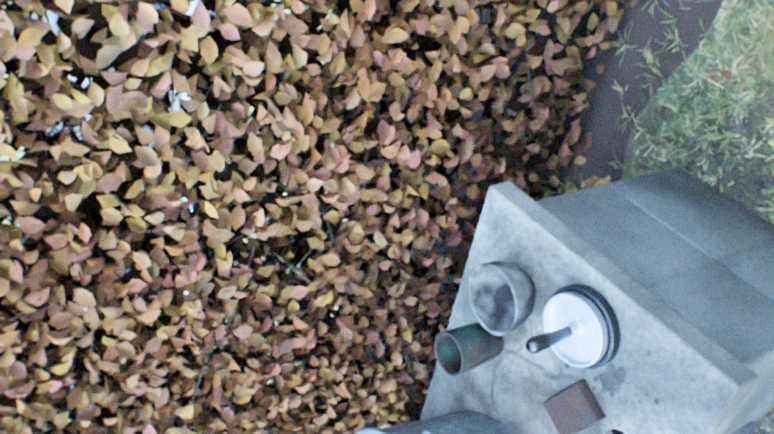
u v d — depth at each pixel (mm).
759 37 1316
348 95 1263
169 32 967
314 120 1169
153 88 981
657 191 1389
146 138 1040
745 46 1348
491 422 1315
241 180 1148
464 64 1455
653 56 1509
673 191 1402
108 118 1025
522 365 1239
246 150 1402
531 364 1220
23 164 991
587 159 1704
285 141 1130
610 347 1047
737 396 925
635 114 1573
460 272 1661
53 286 1097
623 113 1597
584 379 1125
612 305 1052
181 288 1304
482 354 1235
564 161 1681
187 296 1239
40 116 930
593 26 1476
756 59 1336
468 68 1360
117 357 1235
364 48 1158
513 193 1216
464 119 1534
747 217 1368
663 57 1491
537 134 1657
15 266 1042
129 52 1152
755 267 1219
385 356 2082
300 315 1350
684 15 1435
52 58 886
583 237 1197
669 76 1489
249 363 1452
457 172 1592
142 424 1390
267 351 1432
